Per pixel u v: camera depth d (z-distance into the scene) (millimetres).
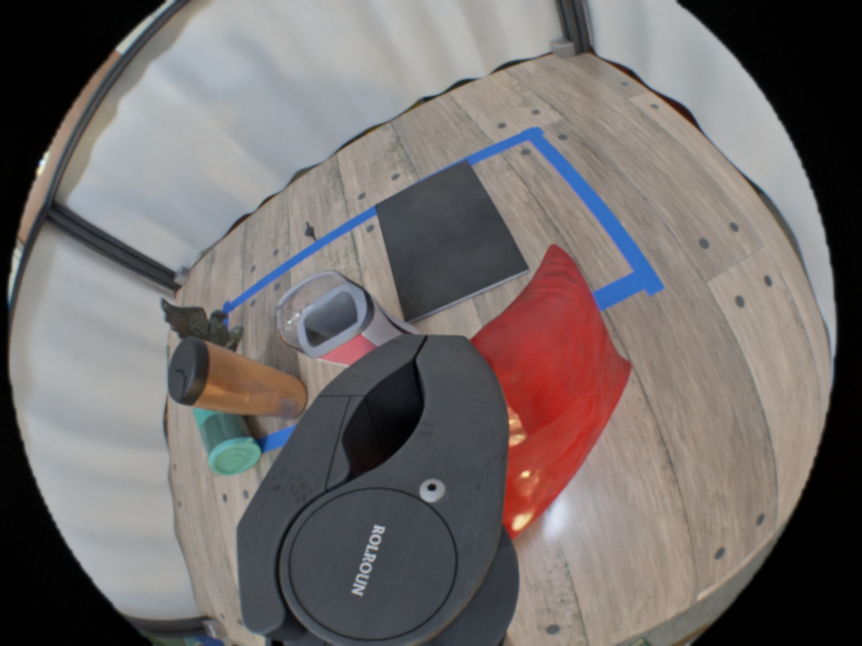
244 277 627
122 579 280
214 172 576
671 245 317
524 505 232
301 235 587
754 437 210
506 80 525
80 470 343
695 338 278
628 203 356
